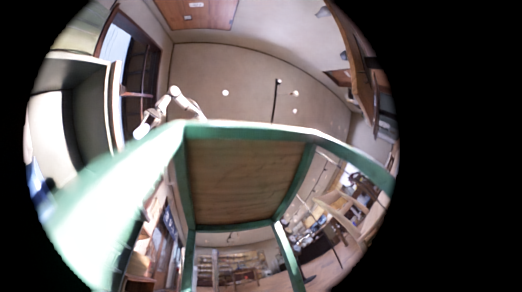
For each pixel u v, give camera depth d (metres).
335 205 1.948
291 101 1.727
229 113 1.847
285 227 1.211
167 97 0.668
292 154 0.270
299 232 3.447
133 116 1.860
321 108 1.718
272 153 0.267
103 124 0.262
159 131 0.140
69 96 0.164
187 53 1.436
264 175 0.292
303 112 1.794
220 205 0.335
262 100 1.752
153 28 0.647
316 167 2.366
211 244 4.009
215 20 0.740
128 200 0.051
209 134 0.214
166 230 1.868
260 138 0.218
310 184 2.630
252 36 0.988
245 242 4.095
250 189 0.311
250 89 1.687
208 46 1.392
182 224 3.136
